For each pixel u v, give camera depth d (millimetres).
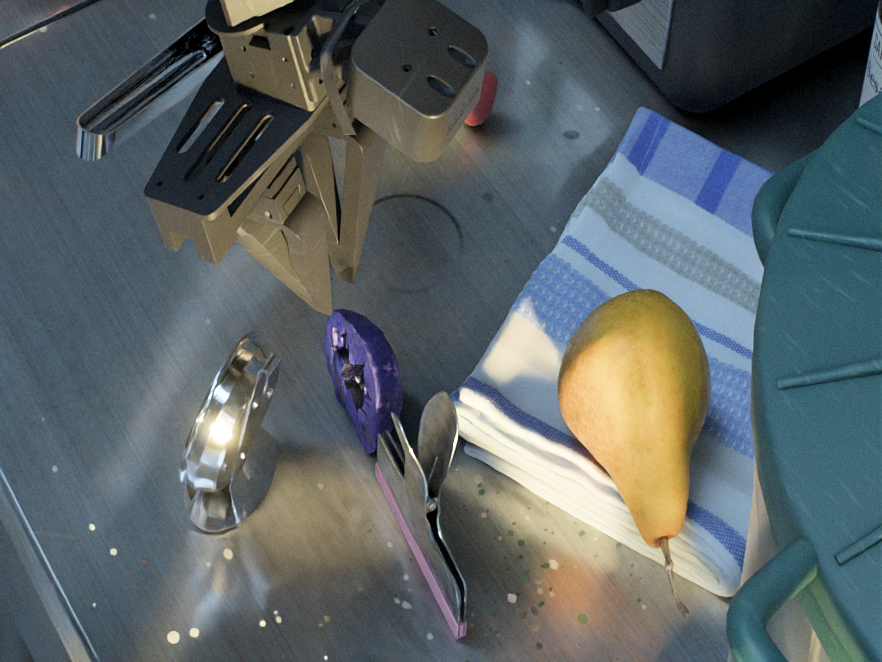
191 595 898
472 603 902
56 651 1010
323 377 980
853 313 646
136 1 1151
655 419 880
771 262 670
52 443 948
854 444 614
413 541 910
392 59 773
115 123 952
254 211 852
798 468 614
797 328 648
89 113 934
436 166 1075
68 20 1139
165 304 1006
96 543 913
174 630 886
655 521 877
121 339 990
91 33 1132
